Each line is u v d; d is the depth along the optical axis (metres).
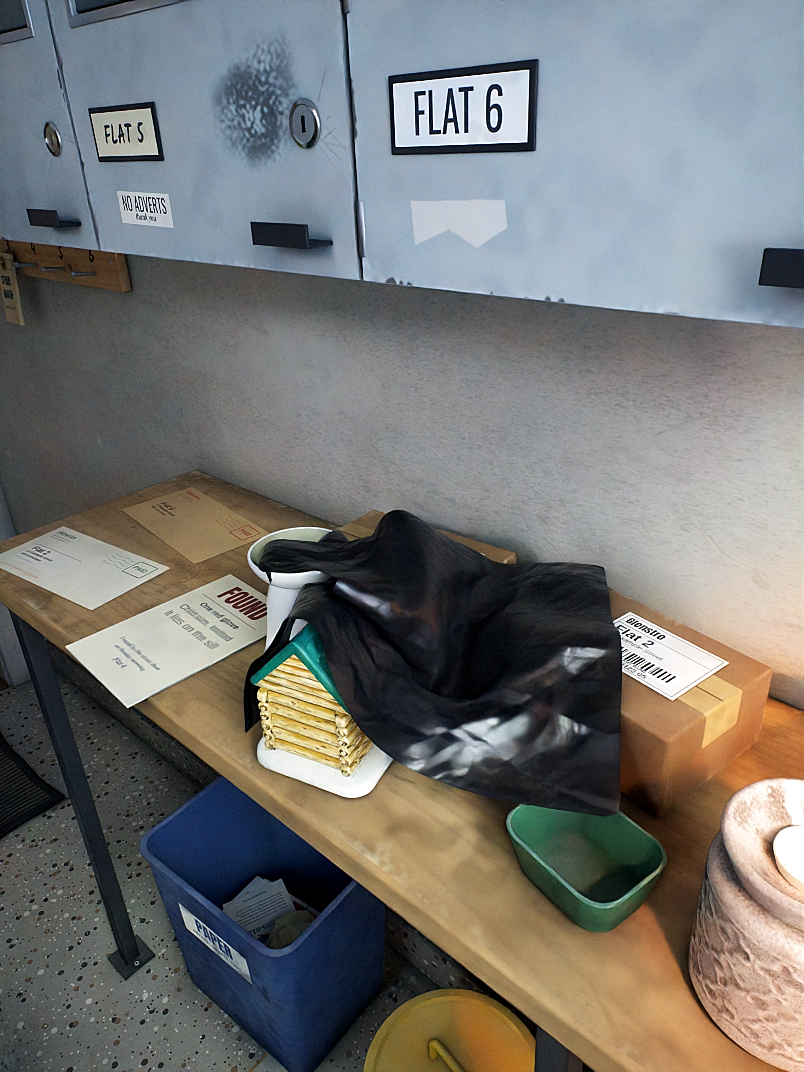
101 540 1.014
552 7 0.349
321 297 0.887
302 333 0.932
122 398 1.304
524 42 0.364
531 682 0.580
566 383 0.709
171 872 1.125
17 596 0.895
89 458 1.485
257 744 0.658
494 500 0.821
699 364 0.620
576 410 0.712
